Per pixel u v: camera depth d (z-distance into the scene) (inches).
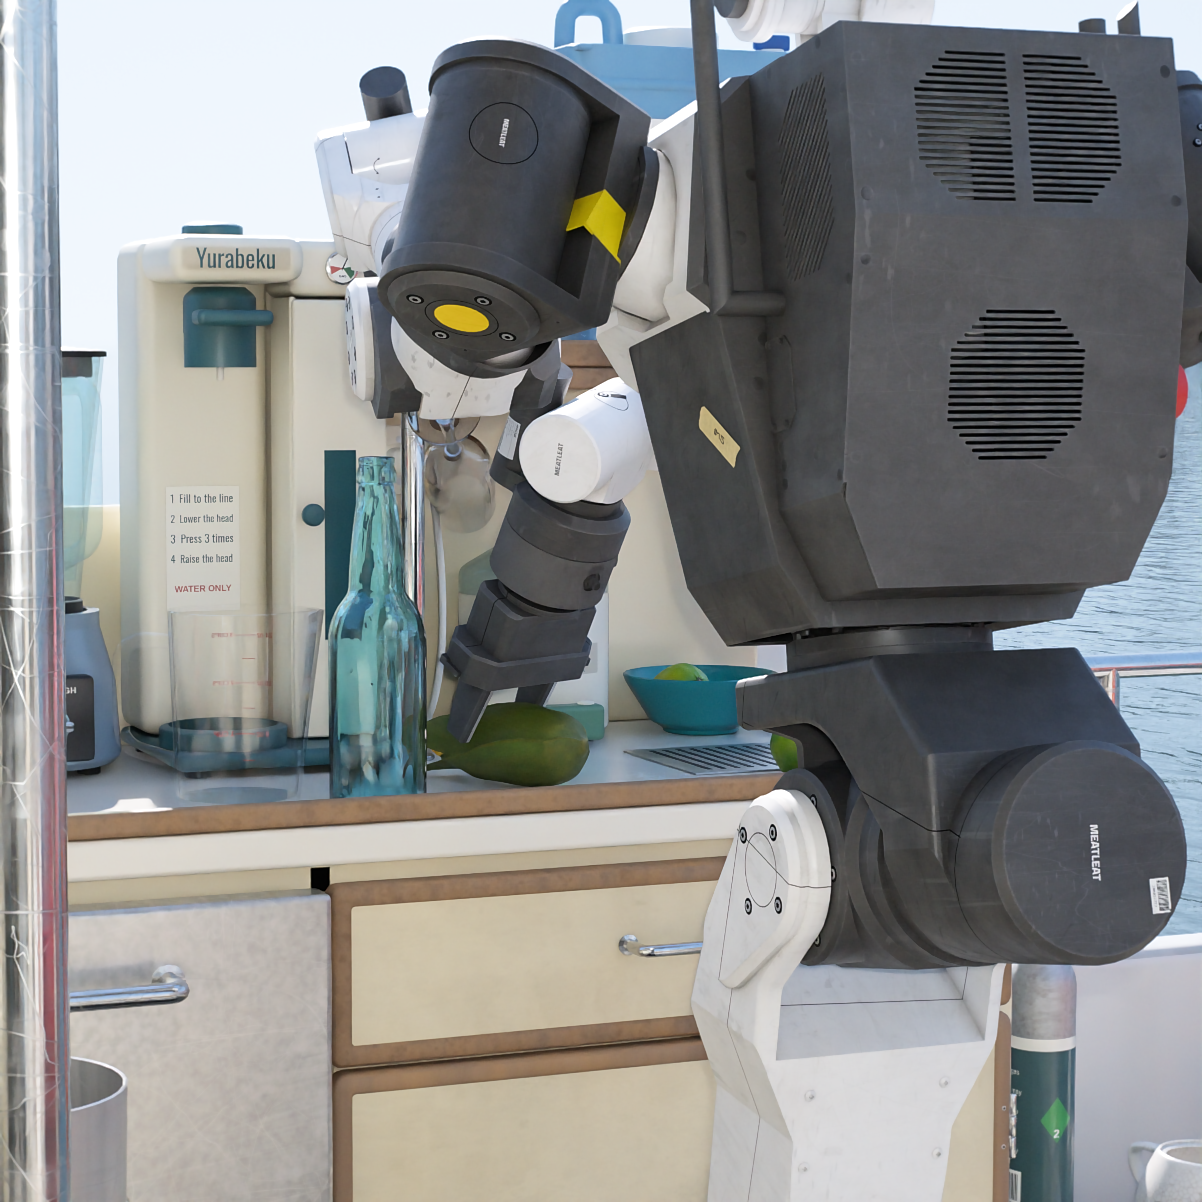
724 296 60.18
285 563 90.96
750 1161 67.98
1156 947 114.08
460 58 62.09
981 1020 67.12
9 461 29.38
